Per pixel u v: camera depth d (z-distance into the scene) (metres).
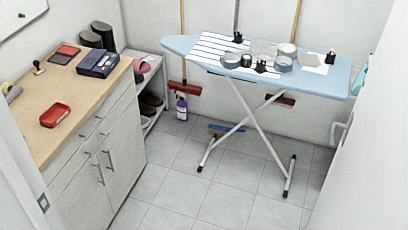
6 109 0.714
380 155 0.833
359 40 2.069
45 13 1.818
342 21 2.032
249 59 1.836
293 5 2.067
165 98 2.879
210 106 2.799
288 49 1.971
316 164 2.543
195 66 2.594
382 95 0.954
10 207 0.792
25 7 1.668
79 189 1.708
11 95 1.619
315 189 2.390
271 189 2.386
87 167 1.729
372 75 1.154
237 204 2.300
